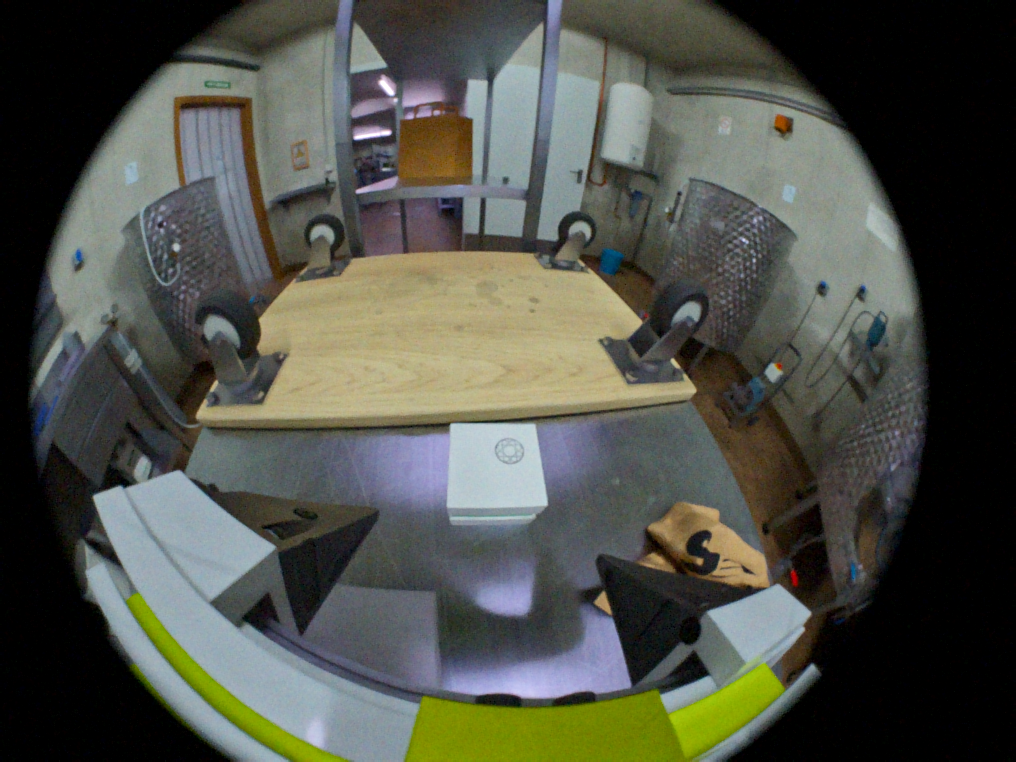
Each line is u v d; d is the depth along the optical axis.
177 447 0.687
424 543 0.166
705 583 0.050
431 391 0.238
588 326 0.330
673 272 1.328
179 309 0.750
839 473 0.340
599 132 1.733
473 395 0.237
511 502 0.145
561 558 0.160
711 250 1.003
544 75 0.276
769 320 1.223
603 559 0.089
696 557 0.113
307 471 0.194
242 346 0.186
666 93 1.195
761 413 1.306
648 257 2.605
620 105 1.269
